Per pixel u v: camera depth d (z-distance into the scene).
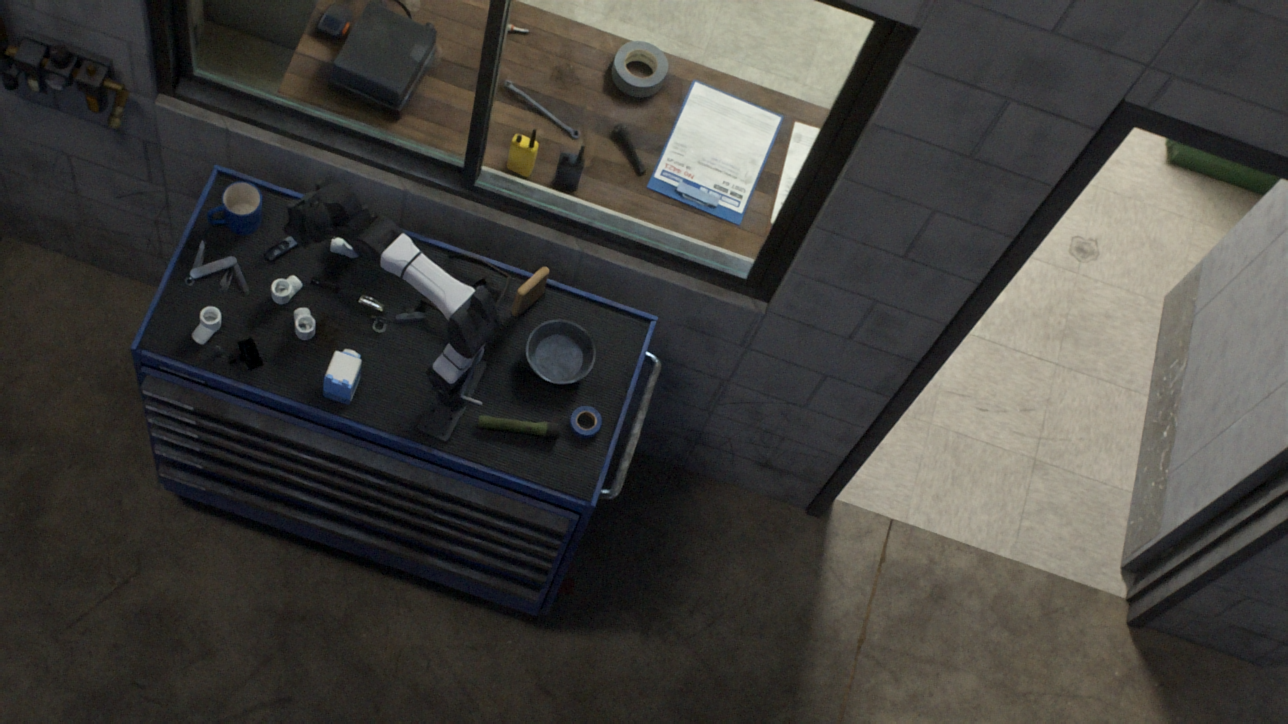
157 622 4.658
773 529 5.000
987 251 3.618
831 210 3.653
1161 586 4.875
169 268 3.940
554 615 4.819
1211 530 4.659
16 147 4.482
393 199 4.150
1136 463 5.238
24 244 4.982
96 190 4.563
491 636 4.773
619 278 4.166
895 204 3.567
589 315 4.056
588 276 4.201
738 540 4.973
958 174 3.416
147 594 4.681
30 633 4.601
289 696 4.639
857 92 3.339
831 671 4.875
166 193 4.469
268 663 4.662
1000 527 5.102
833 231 3.720
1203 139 3.098
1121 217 5.538
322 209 3.629
